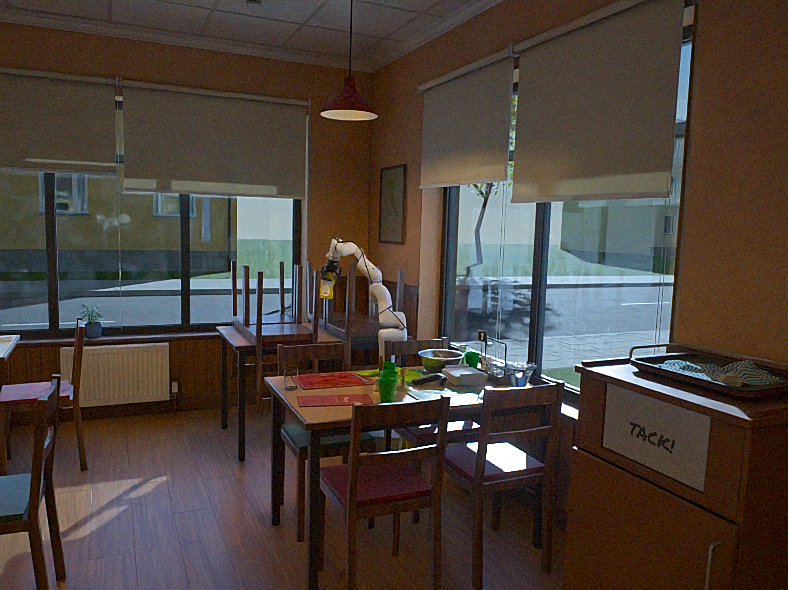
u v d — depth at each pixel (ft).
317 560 7.917
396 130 15.538
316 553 7.899
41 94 13.546
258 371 12.087
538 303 11.422
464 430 10.334
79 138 13.951
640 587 6.156
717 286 7.373
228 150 15.372
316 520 7.846
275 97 15.596
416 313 14.715
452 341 15.077
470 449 9.375
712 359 7.049
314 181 16.519
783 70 6.577
